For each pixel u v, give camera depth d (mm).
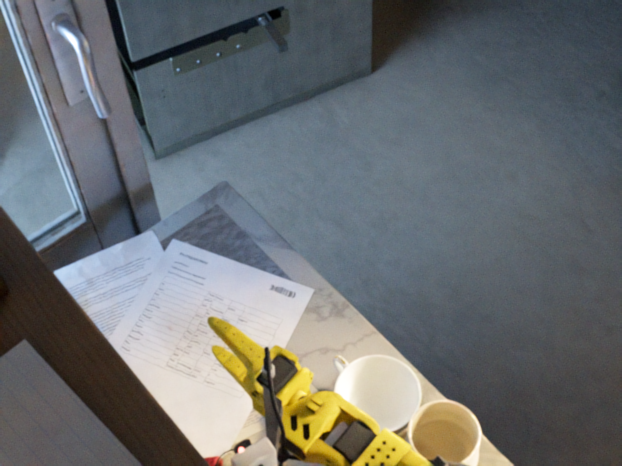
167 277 1305
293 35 2323
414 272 2204
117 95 1261
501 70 2554
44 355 433
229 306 1276
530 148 2398
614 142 2400
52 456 399
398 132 2443
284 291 1287
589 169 2354
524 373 2048
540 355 2071
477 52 2595
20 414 411
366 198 2329
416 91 2521
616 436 1957
